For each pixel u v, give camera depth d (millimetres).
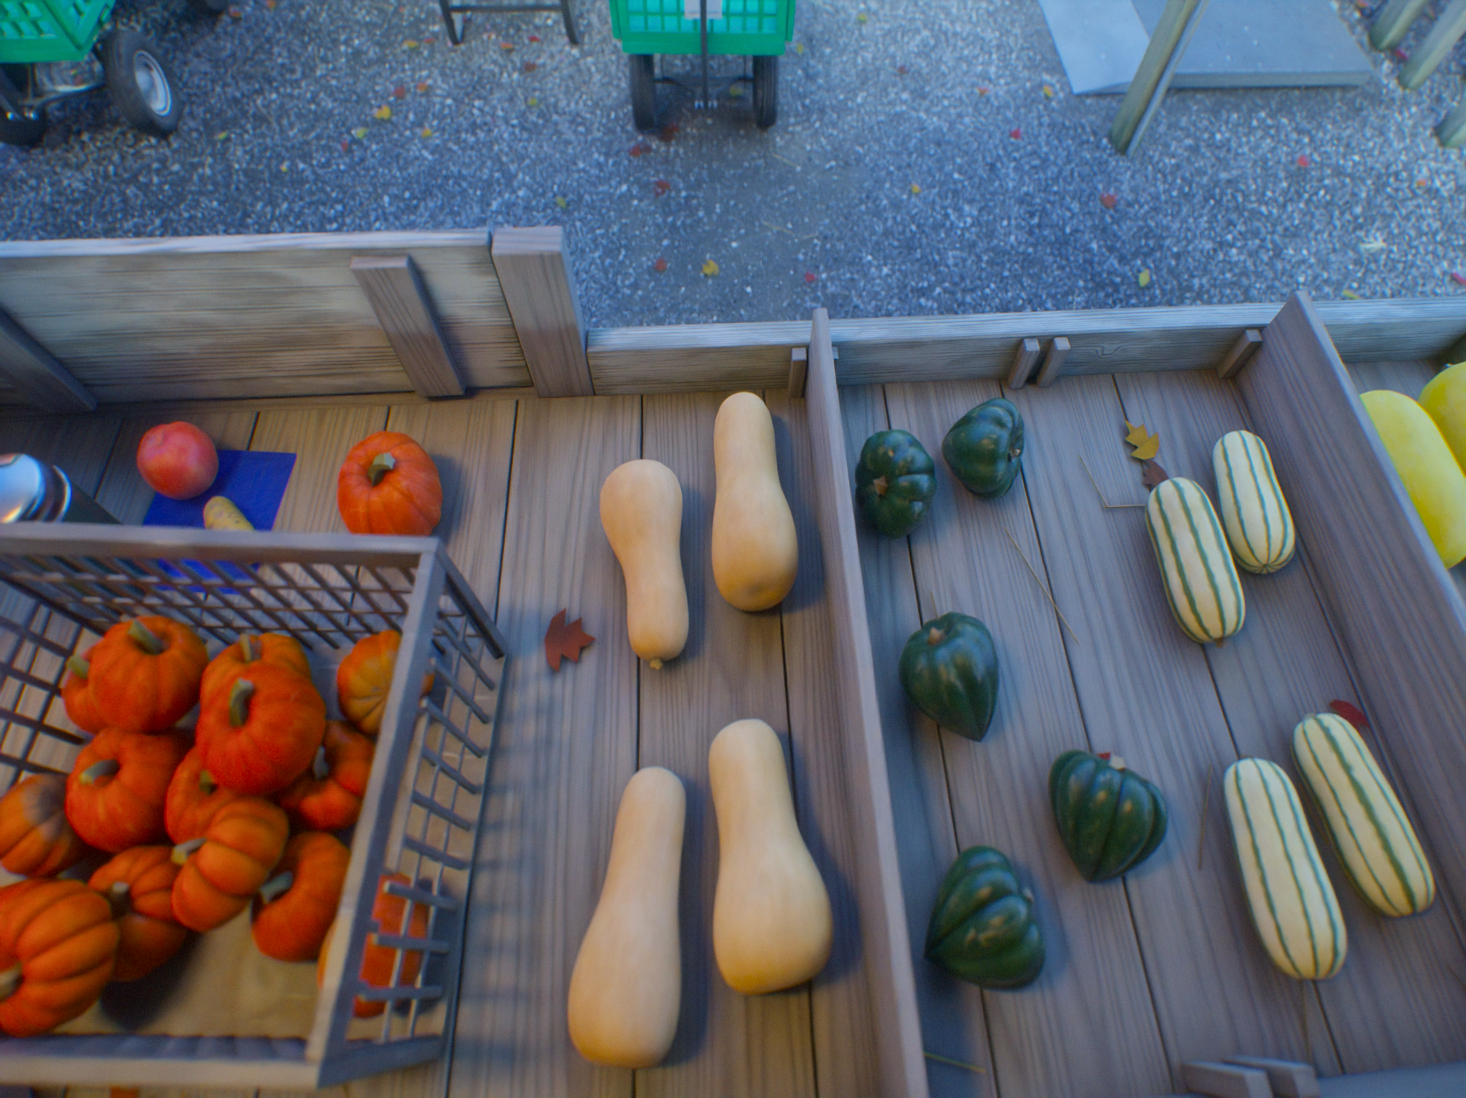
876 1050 681
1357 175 2507
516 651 850
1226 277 2265
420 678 611
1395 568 826
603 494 853
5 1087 636
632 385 1001
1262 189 2457
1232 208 2405
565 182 2338
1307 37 2717
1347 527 886
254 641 765
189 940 701
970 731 782
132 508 910
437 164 2349
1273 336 991
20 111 2038
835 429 830
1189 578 853
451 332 918
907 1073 571
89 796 674
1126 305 2205
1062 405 1036
